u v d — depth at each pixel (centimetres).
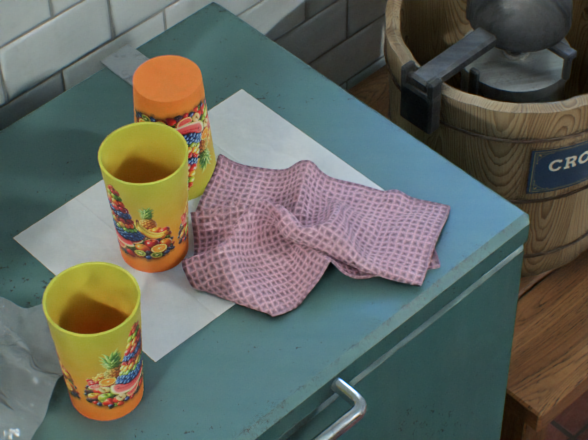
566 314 198.3
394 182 160.4
